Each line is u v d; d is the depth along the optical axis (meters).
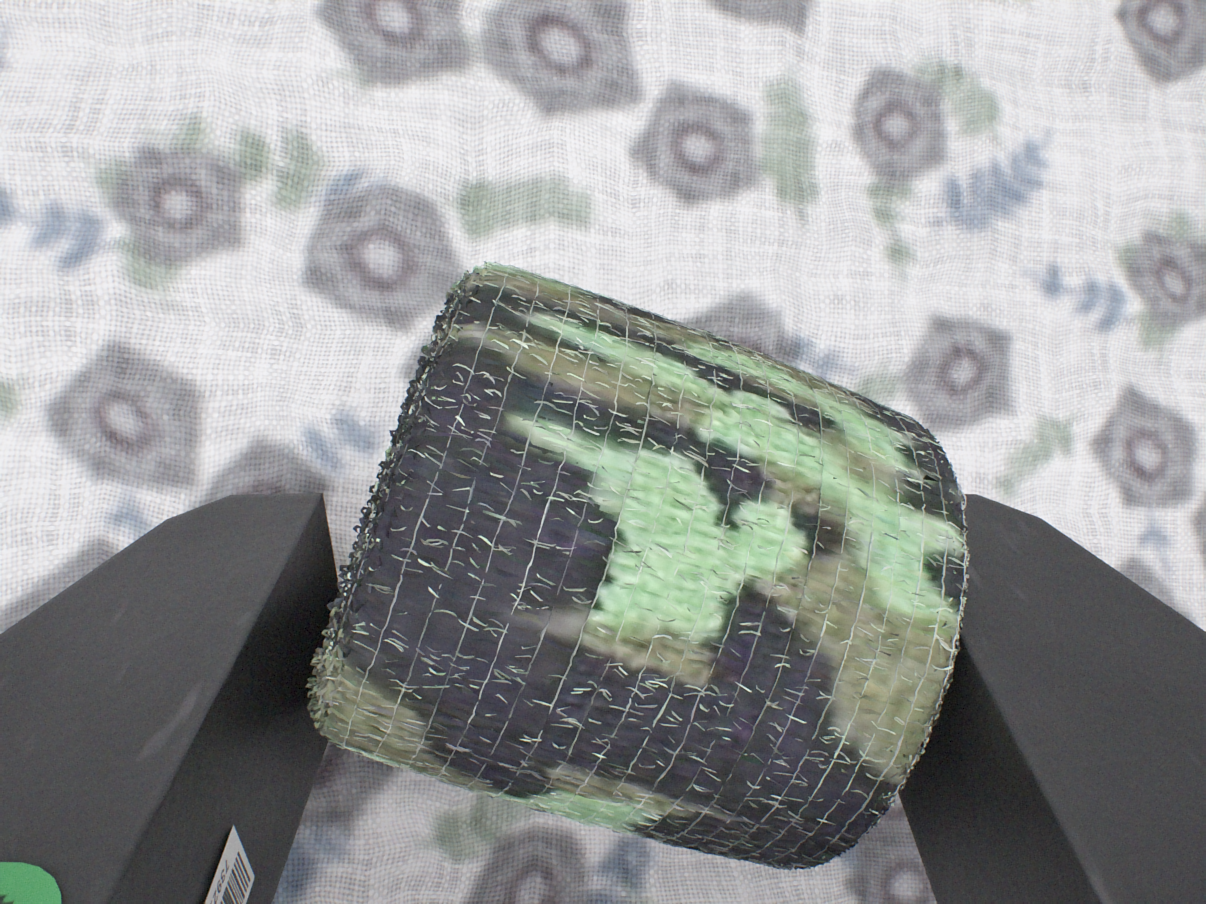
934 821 0.084
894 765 0.076
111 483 0.112
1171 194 0.142
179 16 0.116
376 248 0.119
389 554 0.069
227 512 0.096
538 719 0.073
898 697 0.075
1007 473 0.134
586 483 0.071
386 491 0.069
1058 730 0.068
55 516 0.111
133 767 0.065
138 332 0.114
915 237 0.133
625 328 0.081
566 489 0.070
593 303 0.084
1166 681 0.073
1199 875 0.057
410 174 0.121
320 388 0.117
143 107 0.115
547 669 0.071
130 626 0.079
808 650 0.073
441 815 0.117
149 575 0.086
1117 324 0.139
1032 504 0.135
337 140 0.119
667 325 0.086
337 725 0.077
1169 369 0.140
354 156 0.119
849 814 0.078
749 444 0.077
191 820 0.067
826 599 0.074
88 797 0.063
